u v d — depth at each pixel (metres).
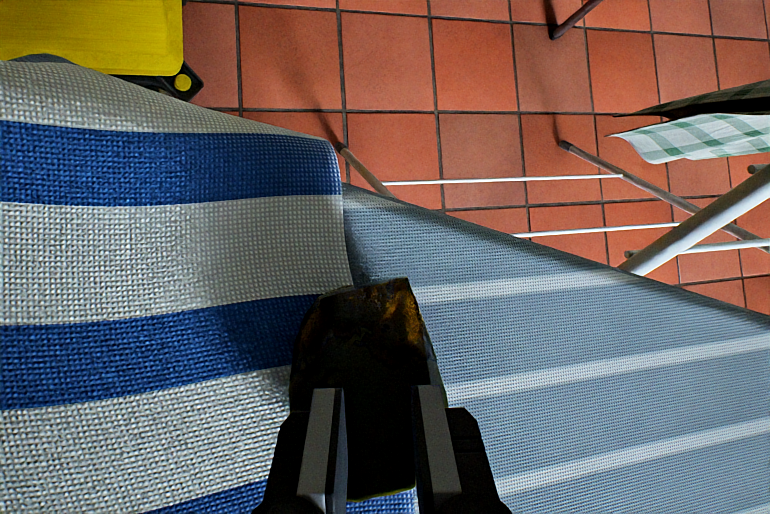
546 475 0.218
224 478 0.180
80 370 0.170
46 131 0.171
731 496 0.246
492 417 0.213
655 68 1.450
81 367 0.171
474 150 1.251
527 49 1.326
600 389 0.230
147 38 0.846
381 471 0.166
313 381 0.178
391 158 1.185
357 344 0.176
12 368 0.165
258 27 1.124
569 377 0.226
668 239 0.424
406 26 1.230
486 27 1.296
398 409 0.168
